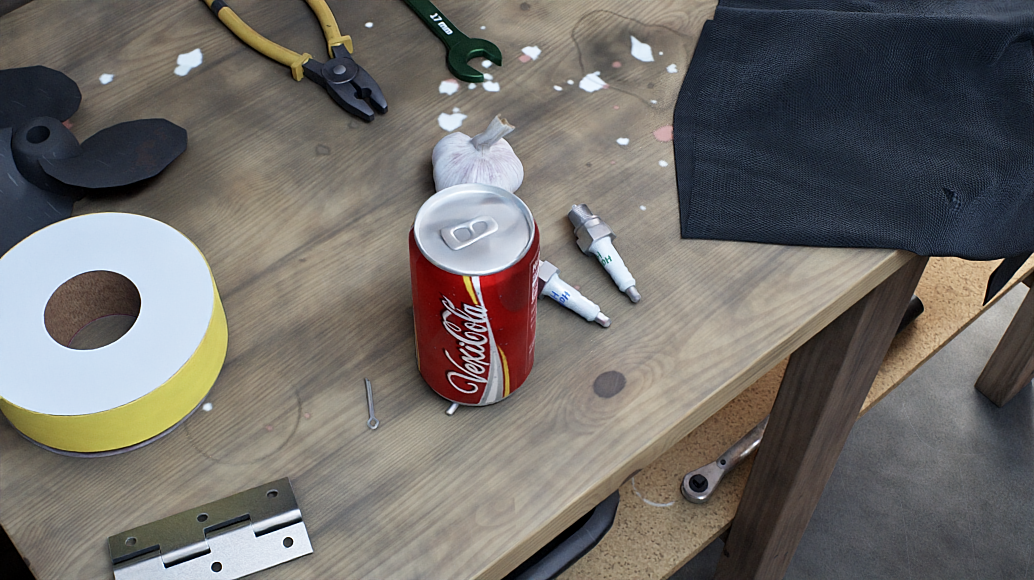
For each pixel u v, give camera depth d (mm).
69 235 733
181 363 684
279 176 821
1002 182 827
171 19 905
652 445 717
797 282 775
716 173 821
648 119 852
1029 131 837
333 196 812
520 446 710
